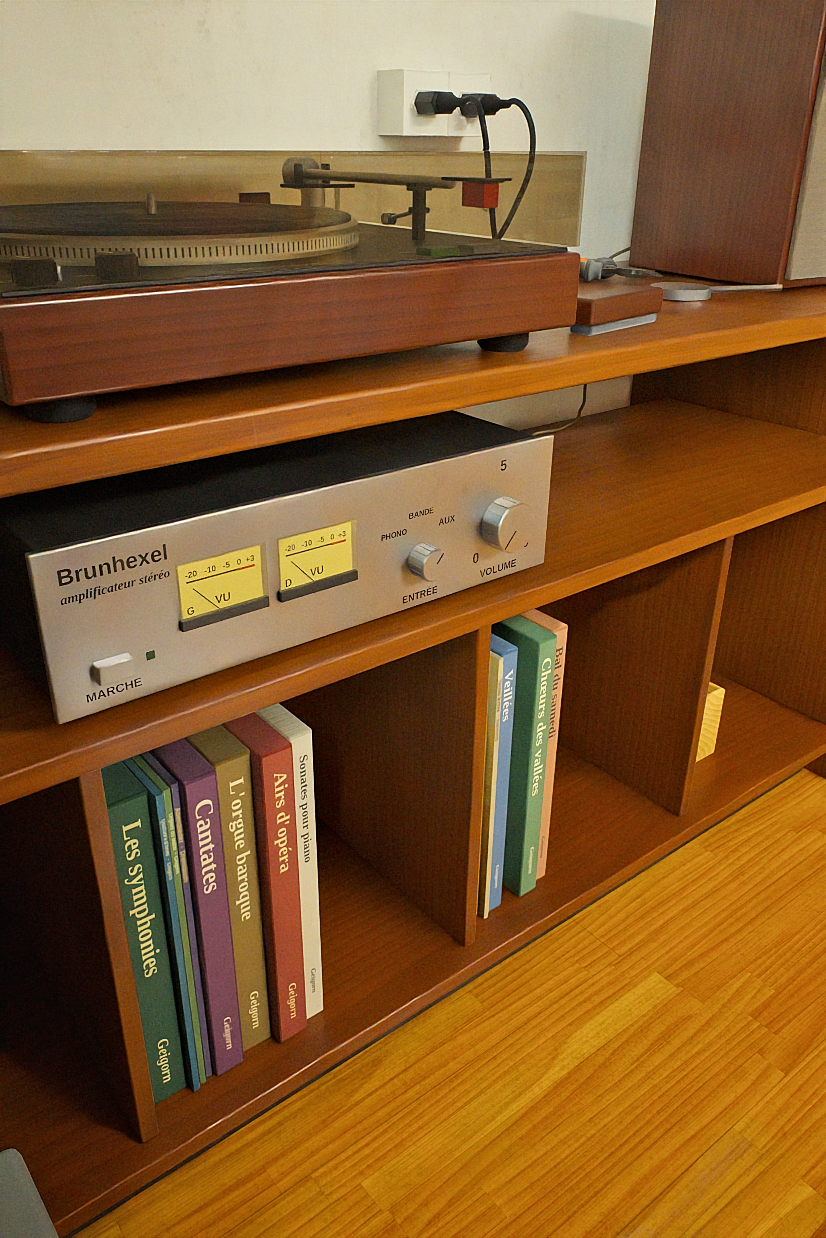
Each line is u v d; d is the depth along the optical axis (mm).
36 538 587
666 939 1120
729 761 1295
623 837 1151
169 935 767
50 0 829
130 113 901
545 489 813
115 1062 788
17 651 669
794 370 1272
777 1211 837
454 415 858
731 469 1128
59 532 597
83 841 667
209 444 571
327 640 735
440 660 884
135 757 743
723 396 1367
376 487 698
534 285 704
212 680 679
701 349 832
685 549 946
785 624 1388
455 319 669
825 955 1101
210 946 788
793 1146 891
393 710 973
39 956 942
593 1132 902
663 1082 950
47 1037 888
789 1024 1014
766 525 1368
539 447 790
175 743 757
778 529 1355
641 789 1226
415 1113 917
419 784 972
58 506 638
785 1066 968
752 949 1108
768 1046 989
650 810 1198
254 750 750
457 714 886
